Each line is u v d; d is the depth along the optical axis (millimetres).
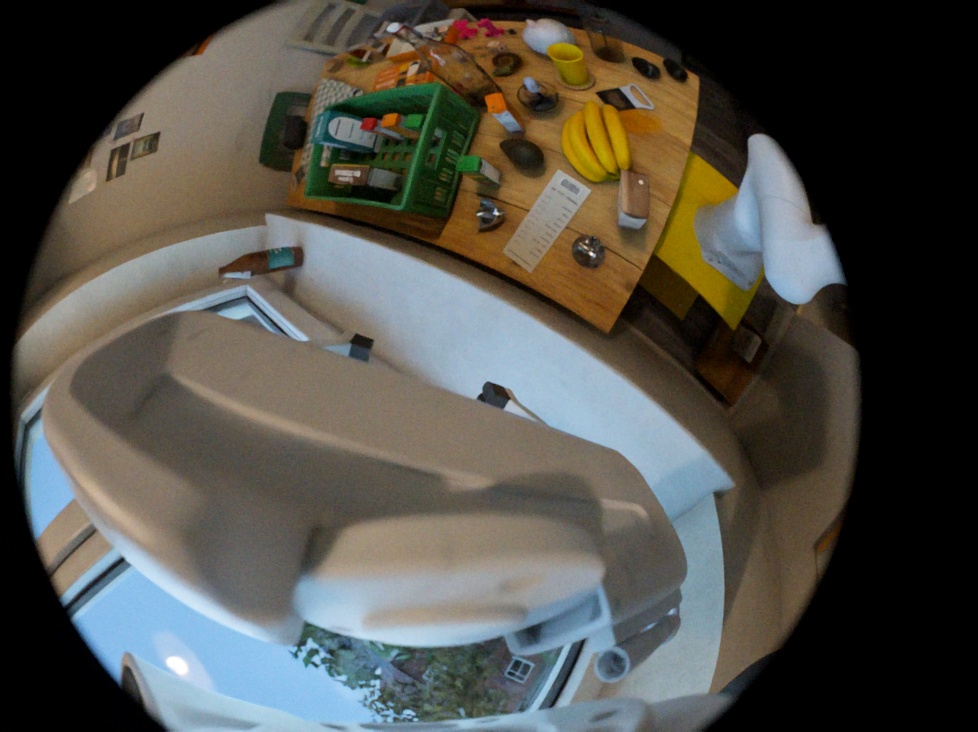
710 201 232
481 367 392
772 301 386
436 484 50
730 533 168
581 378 308
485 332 363
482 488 54
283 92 409
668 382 526
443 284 366
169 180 371
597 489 67
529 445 73
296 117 490
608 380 287
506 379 376
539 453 72
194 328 51
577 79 176
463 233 534
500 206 458
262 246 608
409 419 61
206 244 447
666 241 366
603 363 284
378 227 808
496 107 256
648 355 654
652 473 287
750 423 499
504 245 498
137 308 347
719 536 164
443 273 358
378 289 440
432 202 461
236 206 738
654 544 52
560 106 256
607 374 285
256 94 353
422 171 375
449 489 50
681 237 336
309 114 539
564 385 327
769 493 278
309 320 505
